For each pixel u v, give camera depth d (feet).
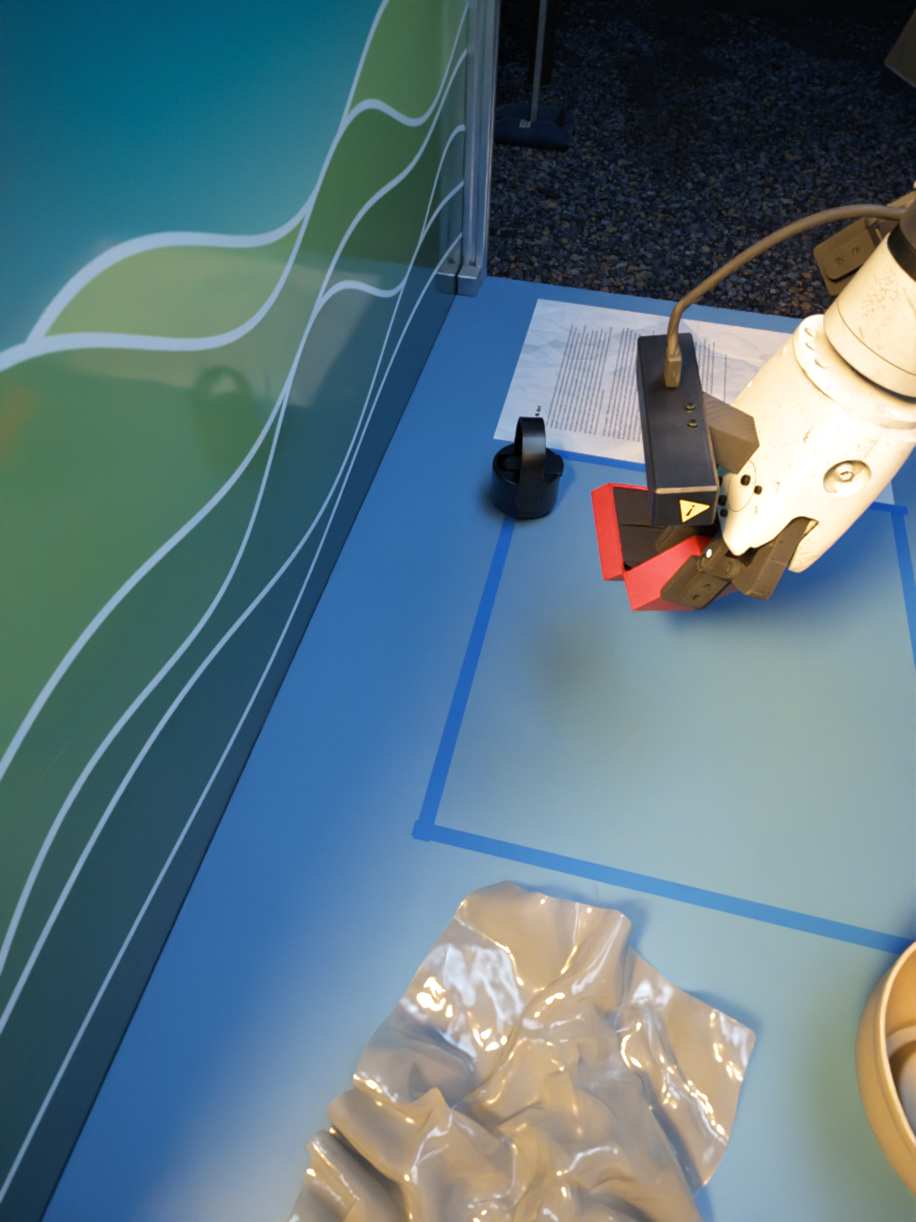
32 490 1.041
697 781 2.003
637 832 1.916
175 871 1.719
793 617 2.342
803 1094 1.577
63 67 0.951
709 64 13.371
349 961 1.720
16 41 0.875
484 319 3.324
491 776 2.003
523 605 2.355
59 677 1.176
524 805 1.955
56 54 0.936
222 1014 1.651
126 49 1.055
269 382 1.709
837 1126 1.544
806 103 12.388
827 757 2.052
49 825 1.224
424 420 2.895
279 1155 1.501
